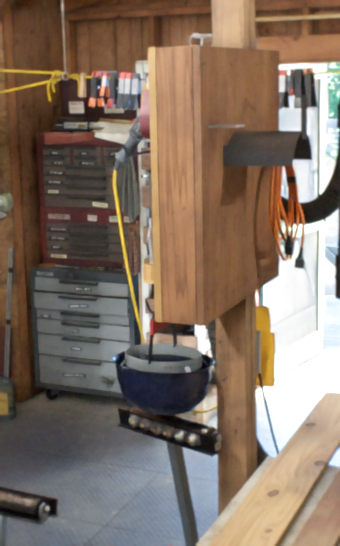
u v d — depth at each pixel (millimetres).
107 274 5348
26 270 5661
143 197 5103
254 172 2442
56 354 5593
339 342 6839
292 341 6179
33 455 4897
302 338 6306
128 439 5084
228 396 2570
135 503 4311
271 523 2213
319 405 3000
